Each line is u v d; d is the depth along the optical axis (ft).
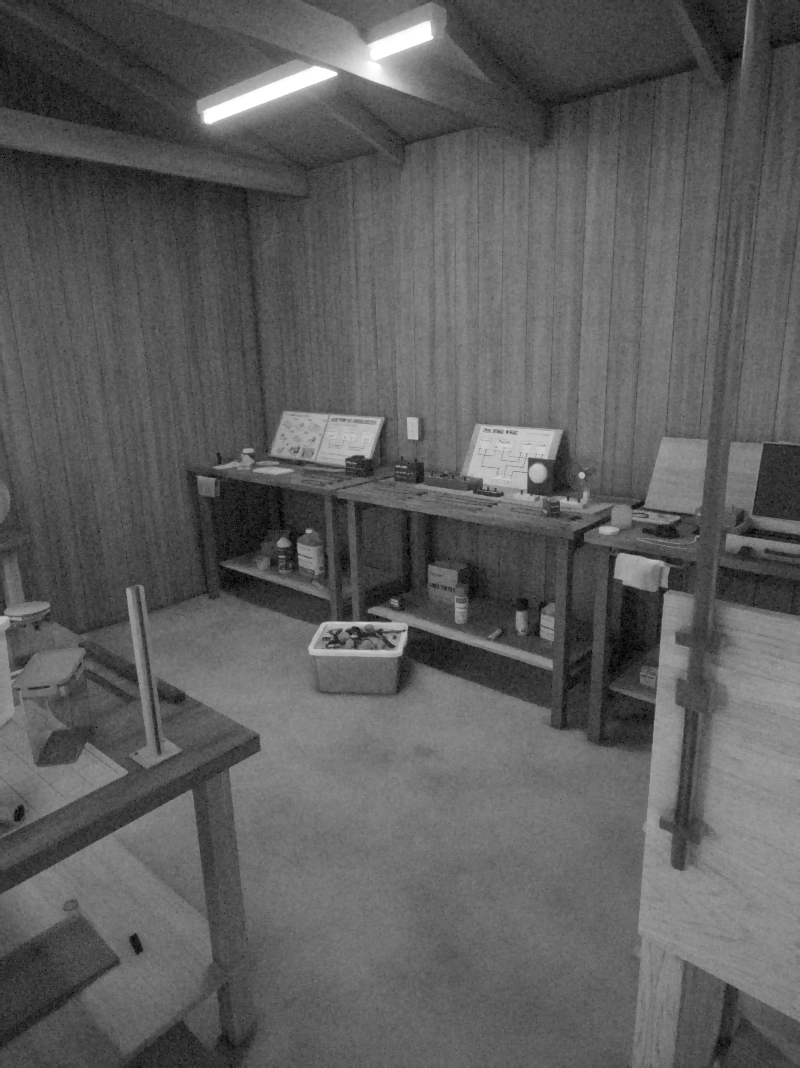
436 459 12.648
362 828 7.759
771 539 7.791
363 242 12.675
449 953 6.154
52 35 9.800
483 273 11.182
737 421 9.162
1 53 10.805
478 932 6.363
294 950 6.226
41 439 12.135
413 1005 5.682
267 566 14.212
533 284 10.651
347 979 5.929
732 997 4.297
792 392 8.671
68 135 9.958
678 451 9.549
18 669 5.912
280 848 7.486
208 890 5.090
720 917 2.852
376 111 10.952
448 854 7.334
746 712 2.598
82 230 12.111
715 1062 4.479
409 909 6.640
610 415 10.294
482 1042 5.369
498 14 8.401
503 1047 5.327
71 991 5.052
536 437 10.974
